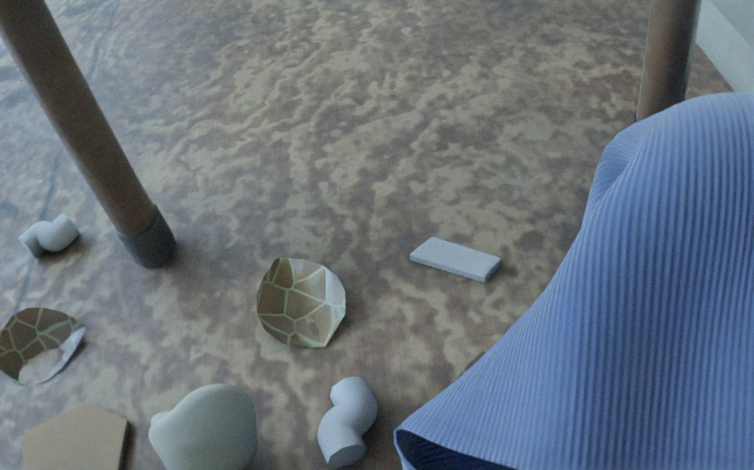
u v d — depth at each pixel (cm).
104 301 37.8
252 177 42.7
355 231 38.4
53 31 27.3
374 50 50.1
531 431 20.2
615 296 19.7
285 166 42.9
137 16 61.2
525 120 42.4
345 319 34.5
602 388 19.3
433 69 47.4
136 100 51.1
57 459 30.8
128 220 35.7
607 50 46.2
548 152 40.2
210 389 28.3
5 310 38.5
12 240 42.7
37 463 30.7
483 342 32.4
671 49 31.0
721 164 19.6
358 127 44.3
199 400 28.0
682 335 19.5
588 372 19.4
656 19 30.4
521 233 36.4
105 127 32.0
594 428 19.1
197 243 39.7
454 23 51.1
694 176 19.7
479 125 42.7
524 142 41.1
